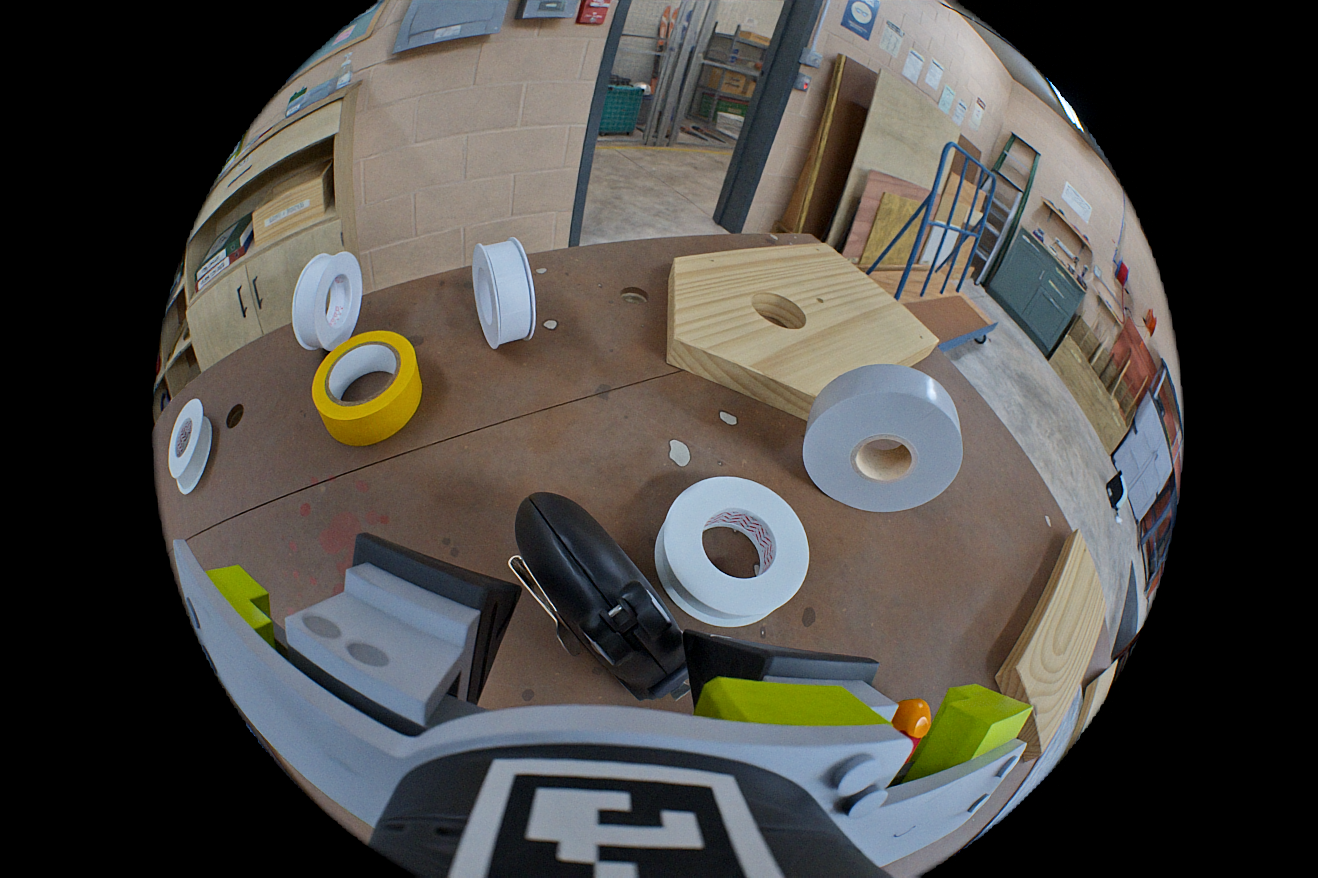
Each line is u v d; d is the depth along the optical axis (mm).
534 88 1178
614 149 3082
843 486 203
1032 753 104
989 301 3193
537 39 994
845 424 178
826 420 181
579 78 1230
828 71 1600
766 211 2314
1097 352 2383
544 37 1001
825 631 166
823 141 1843
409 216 1319
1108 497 1906
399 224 1317
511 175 1445
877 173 1813
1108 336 2298
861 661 73
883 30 1356
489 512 169
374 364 193
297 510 140
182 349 599
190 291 490
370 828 56
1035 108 1818
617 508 184
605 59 1193
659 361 246
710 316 251
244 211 710
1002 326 2891
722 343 237
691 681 102
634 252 317
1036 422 2063
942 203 2319
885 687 151
